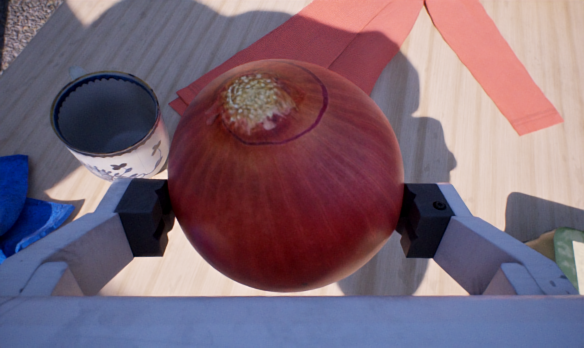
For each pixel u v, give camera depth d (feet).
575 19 1.507
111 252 0.300
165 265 0.843
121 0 1.147
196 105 0.270
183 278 0.838
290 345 0.178
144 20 1.129
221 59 1.116
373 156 0.270
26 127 0.924
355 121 0.267
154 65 1.067
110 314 0.188
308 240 0.260
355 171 0.257
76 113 0.785
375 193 0.270
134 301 0.197
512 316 0.198
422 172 1.068
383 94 1.166
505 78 1.279
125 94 0.826
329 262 0.278
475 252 0.297
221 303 0.198
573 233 0.829
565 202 1.109
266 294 0.854
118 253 0.307
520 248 0.276
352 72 1.101
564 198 1.115
